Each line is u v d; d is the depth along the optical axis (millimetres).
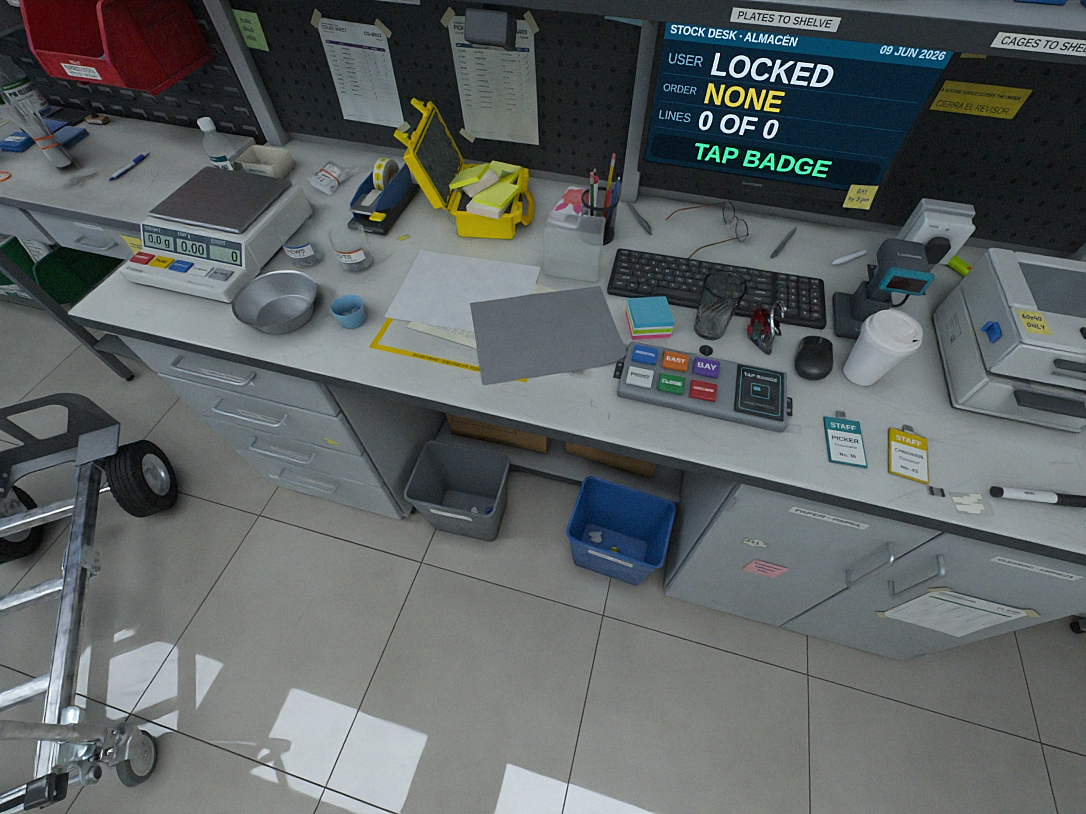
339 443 1241
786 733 1381
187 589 1600
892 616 1161
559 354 960
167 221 1068
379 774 1327
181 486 1808
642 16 731
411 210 1229
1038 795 1304
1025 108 918
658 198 1260
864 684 1449
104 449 1573
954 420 876
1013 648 1504
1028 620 1001
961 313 920
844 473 816
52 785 1094
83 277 1904
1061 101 897
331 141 1402
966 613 1046
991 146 978
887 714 1407
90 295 1054
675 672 1466
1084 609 910
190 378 1173
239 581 1615
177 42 1192
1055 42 636
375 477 1373
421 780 1320
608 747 1362
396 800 1296
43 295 1715
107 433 1607
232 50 1215
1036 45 643
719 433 860
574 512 1445
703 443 848
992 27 641
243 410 1240
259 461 1527
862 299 956
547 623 1543
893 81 872
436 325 1003
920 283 846
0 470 1545
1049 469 821
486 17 787
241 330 997
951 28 652
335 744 1365
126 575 1625
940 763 1342
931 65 841
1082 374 767
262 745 1363
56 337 2225
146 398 2033
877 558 967
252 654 1492
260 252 1074
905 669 1472
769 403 864
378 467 1365
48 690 1196
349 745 1364
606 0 728
